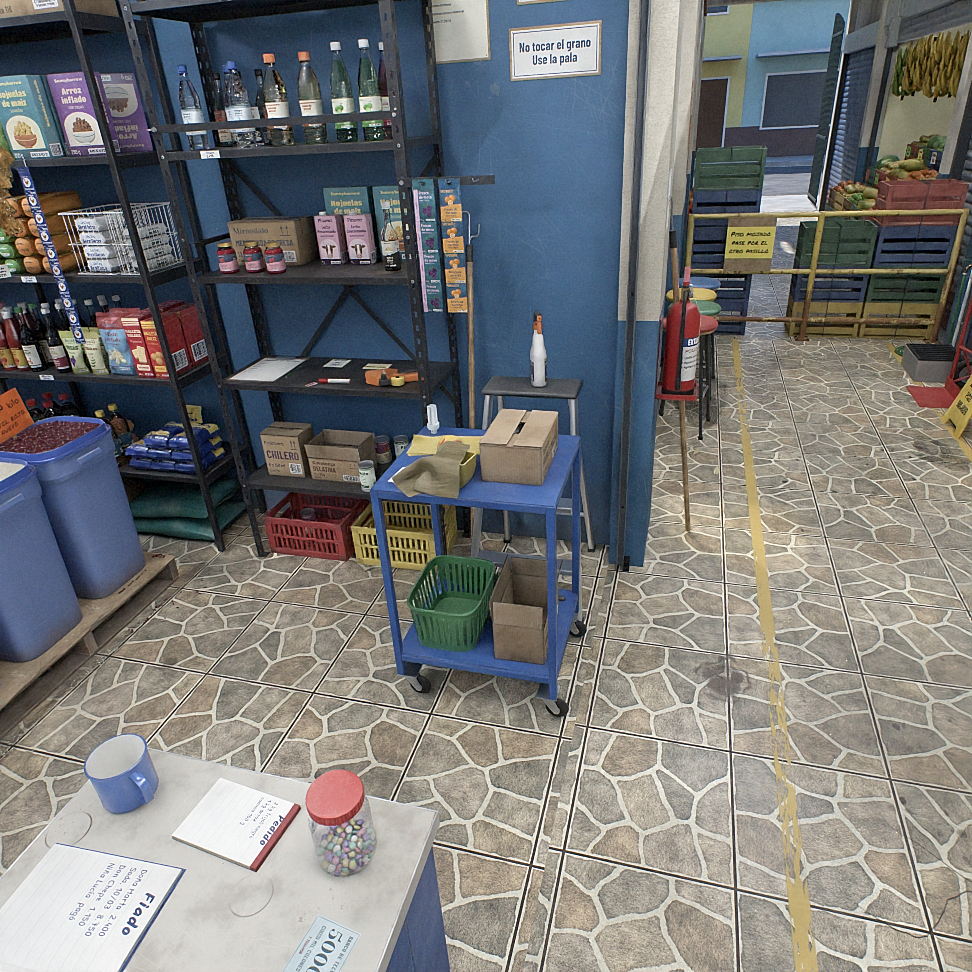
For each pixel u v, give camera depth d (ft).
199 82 9.000
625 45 7.561
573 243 8.681
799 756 7.050
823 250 18.051
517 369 9.677
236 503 11.887
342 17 8.186
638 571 9.980
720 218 18.103
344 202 8.859
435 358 9.938
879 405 14.731
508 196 8.628
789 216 17.639
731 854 6.176
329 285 9.851
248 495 10.325
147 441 10.487
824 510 11.160
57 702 8.293
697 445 13.505
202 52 8.709
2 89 8.388
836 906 5.734
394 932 2.916
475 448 7.453
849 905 5.735
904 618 8.792
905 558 9.908
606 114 7.919
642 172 7.592
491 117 8.258
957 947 5.413
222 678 8.502
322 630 9.203
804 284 18.542
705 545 10.469
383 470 10.352
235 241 9.189
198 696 8.255
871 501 11.325
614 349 9.173
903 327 19.246
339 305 9.864
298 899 3.034
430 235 7.615
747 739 7.271
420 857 3.177
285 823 3.337
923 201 17.906
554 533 6.433
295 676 8.464
